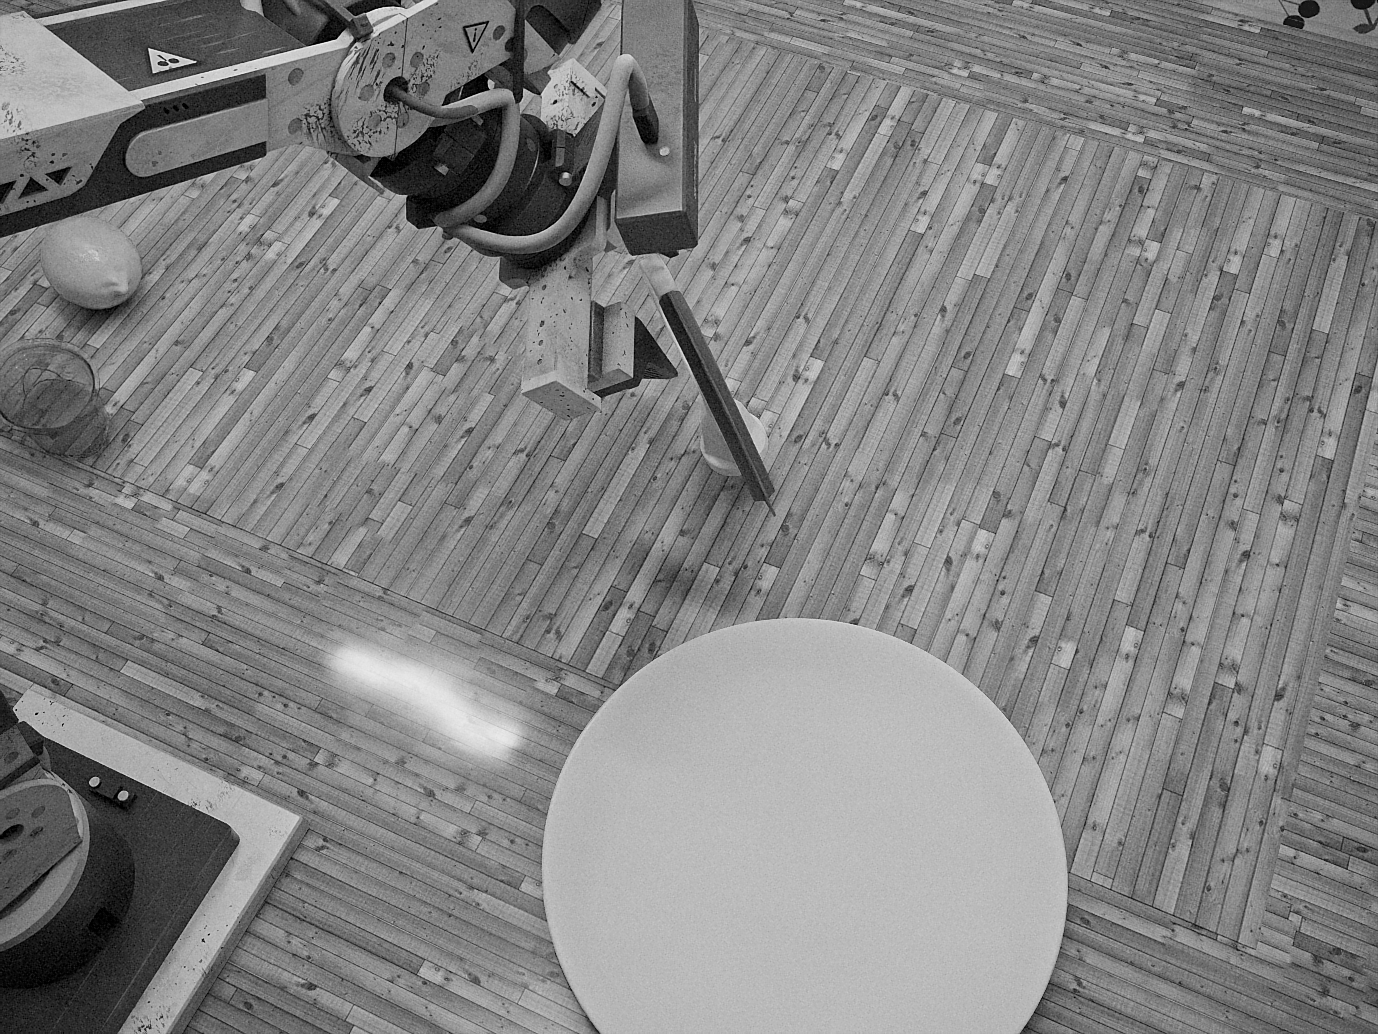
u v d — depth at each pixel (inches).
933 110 41.24
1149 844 29.18
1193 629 31.87
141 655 32.05
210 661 31.94
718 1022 26.96
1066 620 32.05
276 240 38.91
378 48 19.51
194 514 34.10
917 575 32.76
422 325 37.15
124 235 36.76
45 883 25.22
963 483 34.13
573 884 28.14
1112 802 29.69
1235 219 38.67
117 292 36.23
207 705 31.34
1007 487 34.04
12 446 35.31
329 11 19.60
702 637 30.75
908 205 39.19
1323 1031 27.16
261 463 34.83
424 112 20.70
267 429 35.40
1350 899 28.53
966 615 32.17
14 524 34.04
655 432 35.12
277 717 31.15
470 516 33.87
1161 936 28.20
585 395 24.54
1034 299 37.25
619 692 30.09
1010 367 36.03
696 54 23.83
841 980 27.48
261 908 28.84
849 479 34.25
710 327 36.93
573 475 34.47
